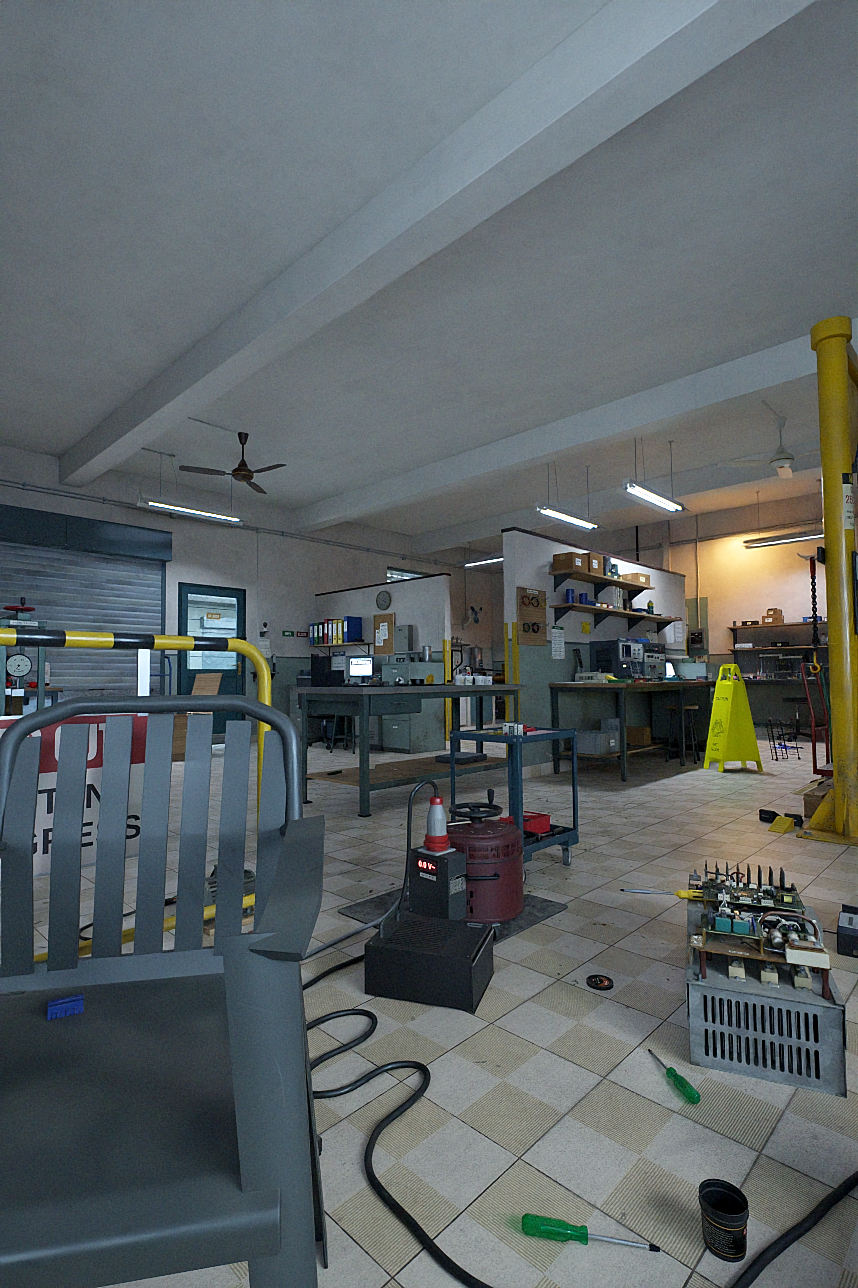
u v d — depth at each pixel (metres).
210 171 3.062
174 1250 0.487
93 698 0.945
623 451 6.915
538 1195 1.025
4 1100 0.640
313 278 3.589
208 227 3.440
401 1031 1.505
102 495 7.260
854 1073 1.331
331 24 2.379
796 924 1.438
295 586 9.122
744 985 1.361
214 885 2.137
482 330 4.483
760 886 1.840
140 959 0.888
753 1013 1.423
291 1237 0.516
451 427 6.212
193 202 3.259
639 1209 0.996
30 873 0.865
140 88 2.630
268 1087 0.528
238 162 3.010
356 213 3.327
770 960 1.339
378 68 2.552
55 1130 0.590
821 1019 1.283
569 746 5.768
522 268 3.808
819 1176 1.059
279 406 5.701
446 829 2.112
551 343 4.666
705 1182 0.965
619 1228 0.962
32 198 3.223
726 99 2.703
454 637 11.400
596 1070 1.349
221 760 6.621
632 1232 0.955
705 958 1.395
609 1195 1.023
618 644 5.894
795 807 4.016
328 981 1.757
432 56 2.505
